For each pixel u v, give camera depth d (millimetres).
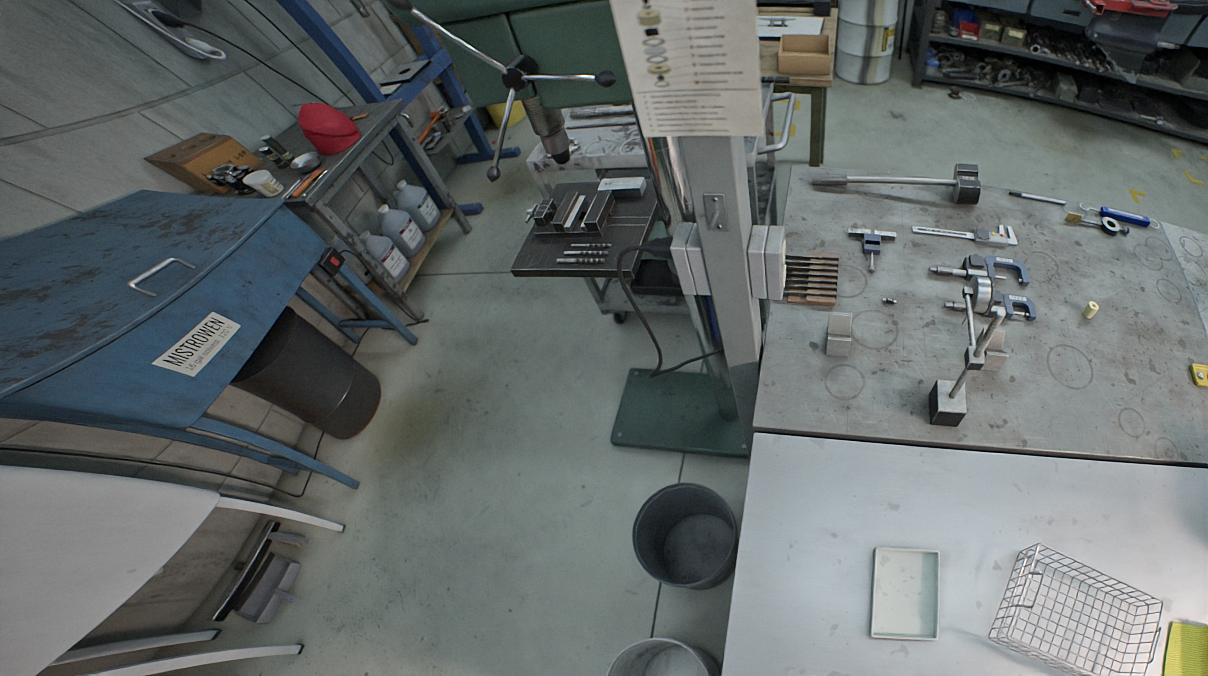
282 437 1726
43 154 1186
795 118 2698
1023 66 2963
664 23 351
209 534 1479
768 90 1329
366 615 1469
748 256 643
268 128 1532
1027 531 727
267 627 1434
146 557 1032
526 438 1797
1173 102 2892
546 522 1649
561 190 1033
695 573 1566
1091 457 792
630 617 1507
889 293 938
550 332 2019
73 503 941
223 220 1181
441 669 1401
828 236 1010
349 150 1447
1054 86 2790
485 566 1574
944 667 643
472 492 1698
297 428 1802
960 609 679
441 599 1513
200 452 1437
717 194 544
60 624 961
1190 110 2680
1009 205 1061
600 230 937
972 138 2618
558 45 550
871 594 694
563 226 928
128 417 998
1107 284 954
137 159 1285
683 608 1521
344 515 1646
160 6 1336
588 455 1762
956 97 2817
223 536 1517
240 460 1556
